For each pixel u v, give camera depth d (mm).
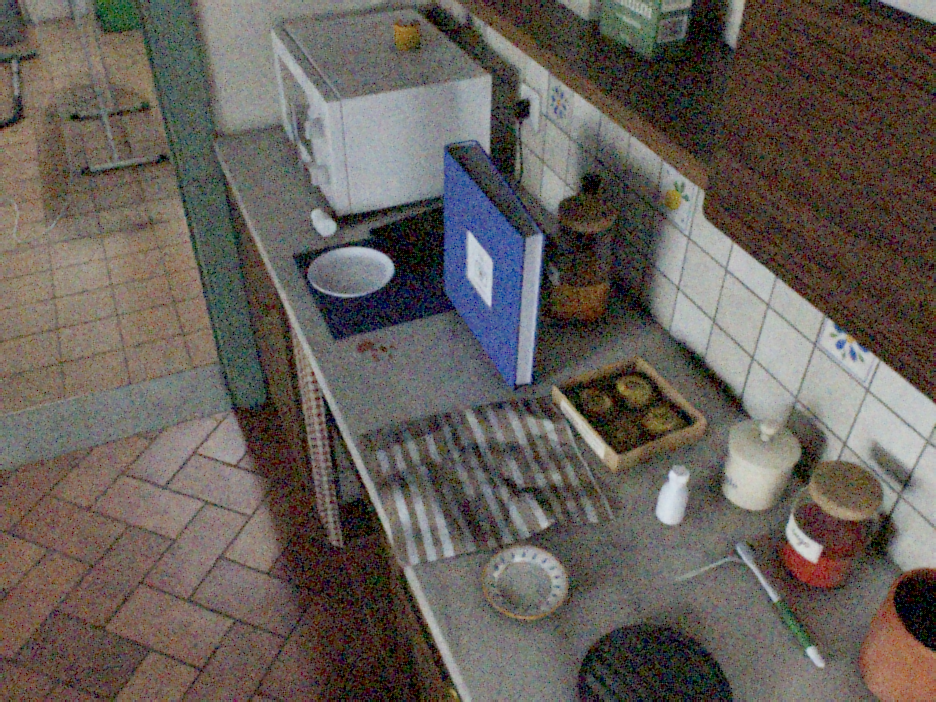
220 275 2362
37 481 2447
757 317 1296
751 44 380
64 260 3318
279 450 2550
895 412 1093
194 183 2173
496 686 1017
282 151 2080
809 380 1224
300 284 1650
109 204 3651
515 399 1404
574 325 1558
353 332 1530
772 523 1210
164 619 2106
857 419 1153
